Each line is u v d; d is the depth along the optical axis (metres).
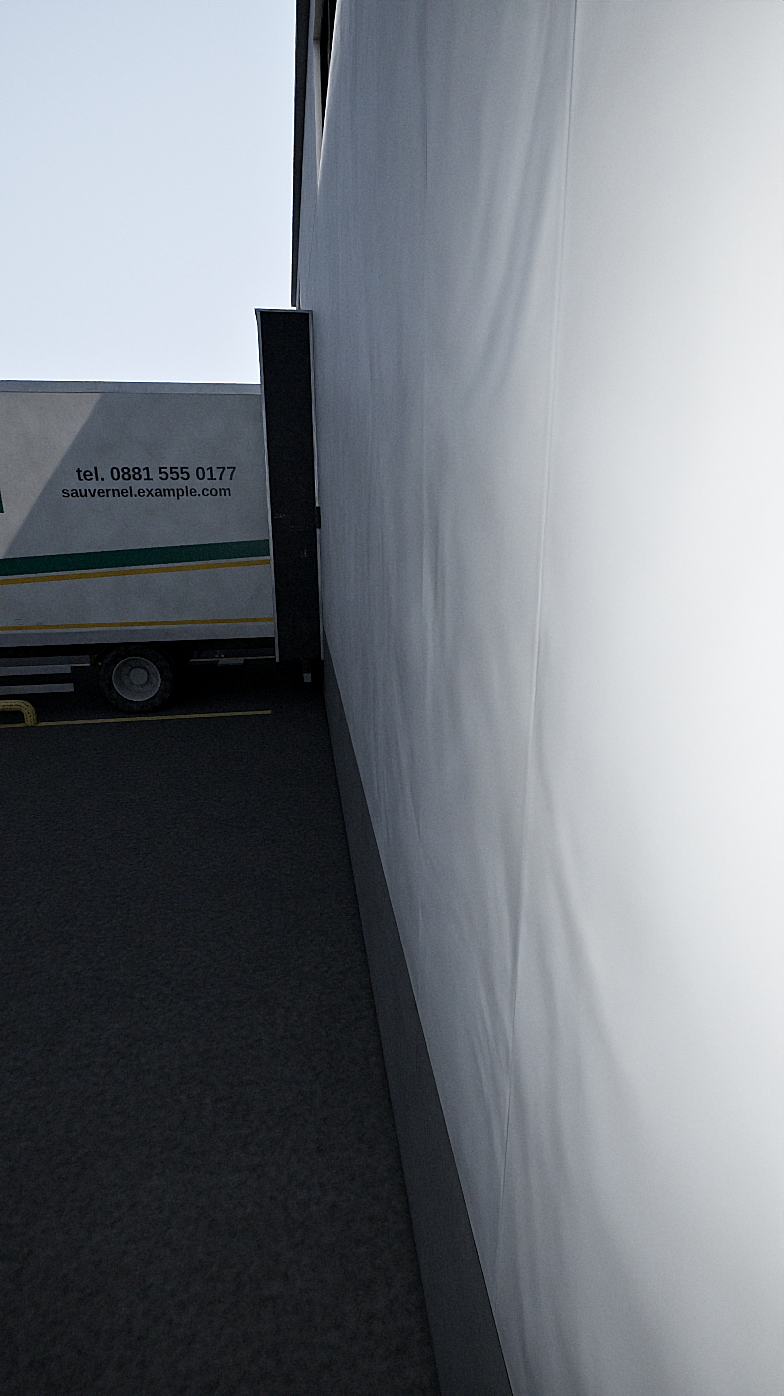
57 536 7.693
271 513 7.751
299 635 8.224
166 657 8.430
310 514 7.825
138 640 8.184
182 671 8.735
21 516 7.570
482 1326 1.508
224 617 8.270
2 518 7.544
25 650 8.771
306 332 7.257
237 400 7.579
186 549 7.963
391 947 2.878
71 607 7.945
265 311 7.123
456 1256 1.773
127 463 7.587
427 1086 2.111
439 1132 1.938
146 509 7.762
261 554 8.119
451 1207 1.810
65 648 8.846
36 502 7.553
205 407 7.548
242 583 8.184
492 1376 1.435
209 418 7.588
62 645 8.828
